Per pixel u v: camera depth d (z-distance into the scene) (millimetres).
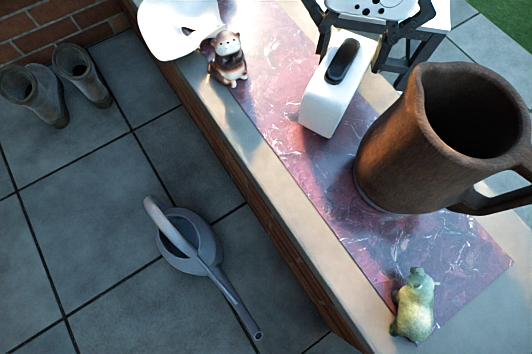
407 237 389
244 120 453
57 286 891
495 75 267
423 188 293
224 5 535
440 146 242
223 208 979
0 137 1069
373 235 389
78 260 918
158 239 767
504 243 389
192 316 864
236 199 990
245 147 436
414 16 337
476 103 296
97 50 1213
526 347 346
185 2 518
